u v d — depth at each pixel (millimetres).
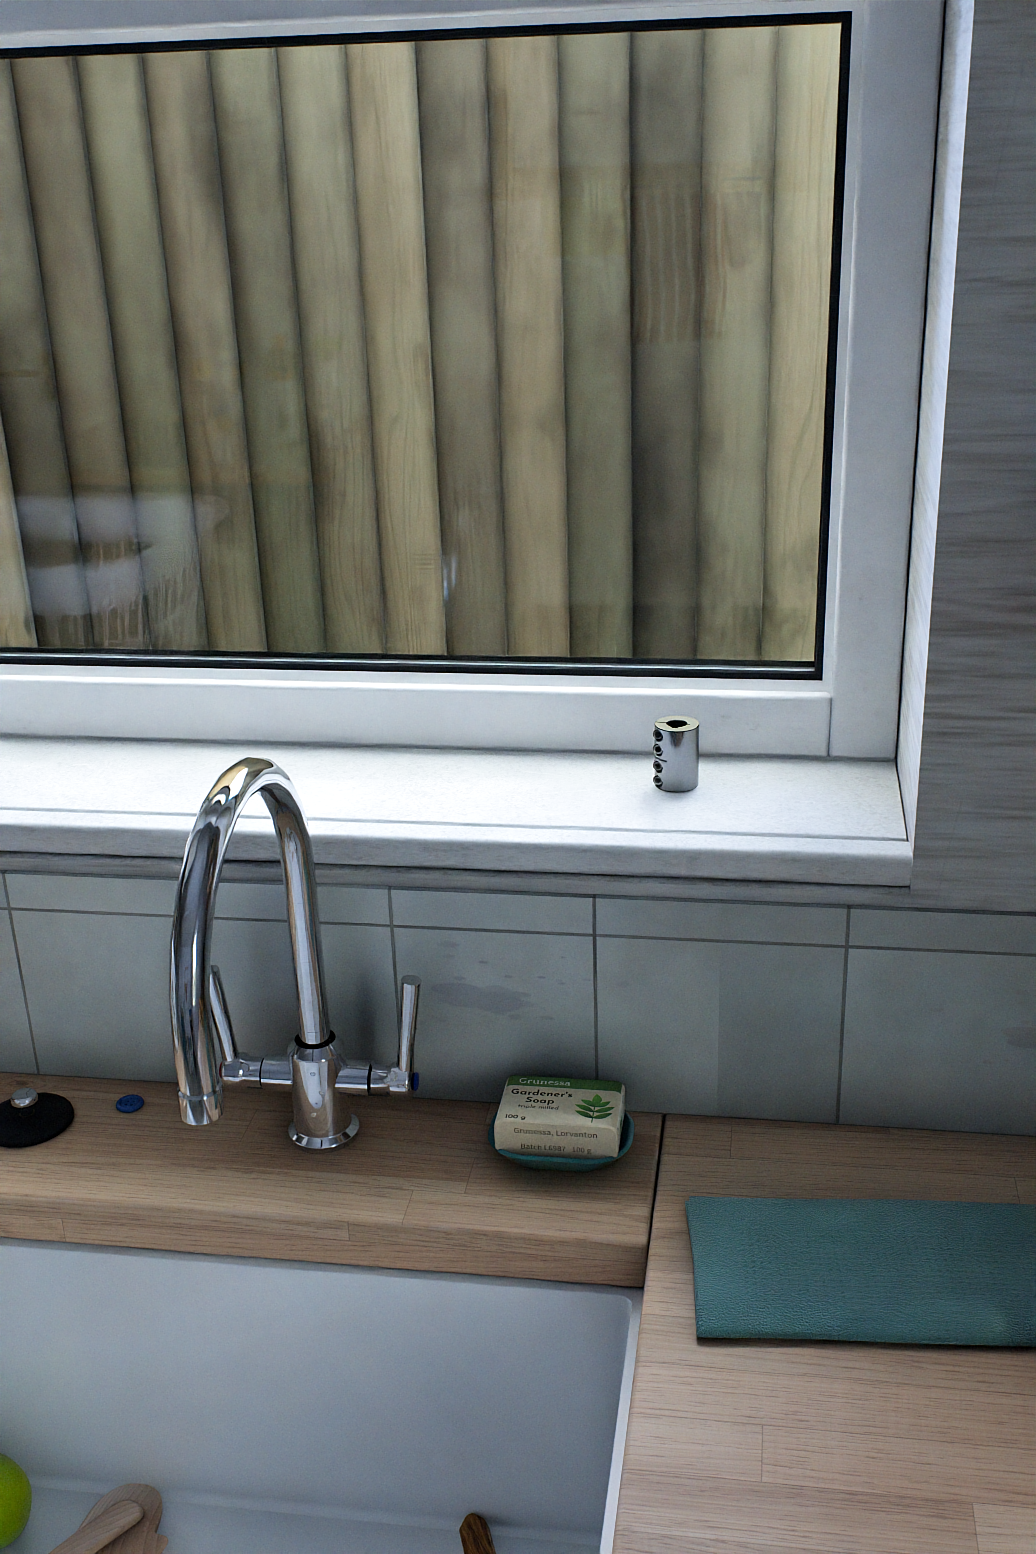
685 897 1147
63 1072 1288
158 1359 1184
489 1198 1128
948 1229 1065
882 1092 1177
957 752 1072
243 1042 1249
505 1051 1214
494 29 1124
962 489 1004
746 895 1139
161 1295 1159
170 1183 1156
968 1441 912
